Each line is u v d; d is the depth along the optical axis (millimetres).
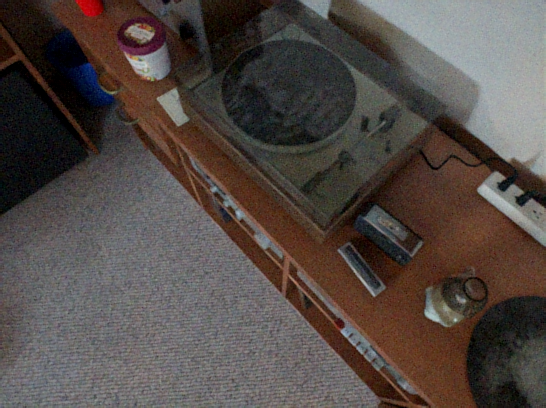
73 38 1760
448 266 776
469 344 708
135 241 1610
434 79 908
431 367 697
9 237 1611
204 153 881
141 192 1704
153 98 946
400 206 830
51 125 1473
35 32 1668
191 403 1360
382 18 909
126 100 1176
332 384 1390
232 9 926
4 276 1541
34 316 1478
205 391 1377
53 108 1892
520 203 787
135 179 1731
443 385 684
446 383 686
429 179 858
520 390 676
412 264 777
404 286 759
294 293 1427
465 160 880
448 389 682
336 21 1033
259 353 1432
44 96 1893
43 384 1379
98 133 1832
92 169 1750
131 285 1533
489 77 794
